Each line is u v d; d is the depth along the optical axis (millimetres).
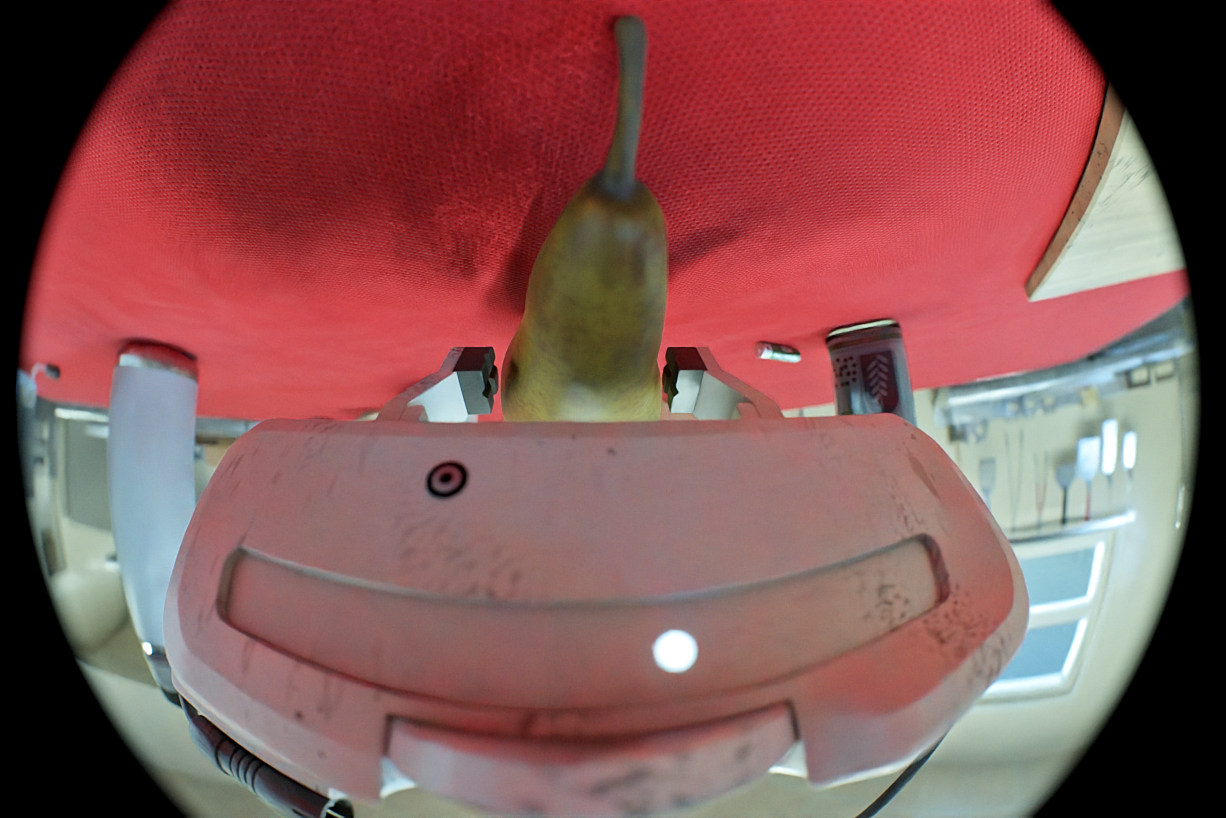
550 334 73
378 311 132
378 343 172
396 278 108
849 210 78
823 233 92
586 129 58
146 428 75
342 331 146
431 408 91
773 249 105
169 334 86
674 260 114
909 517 51
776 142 58
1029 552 600
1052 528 515
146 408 75
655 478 59
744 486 58
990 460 789
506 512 52
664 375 121
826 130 51
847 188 69
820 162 62
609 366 80
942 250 85
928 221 72
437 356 209
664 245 63
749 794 882
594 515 53
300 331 135
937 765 484
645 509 54
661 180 75
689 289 138
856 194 70
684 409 113
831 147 56
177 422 101
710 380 102
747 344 220
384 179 61
